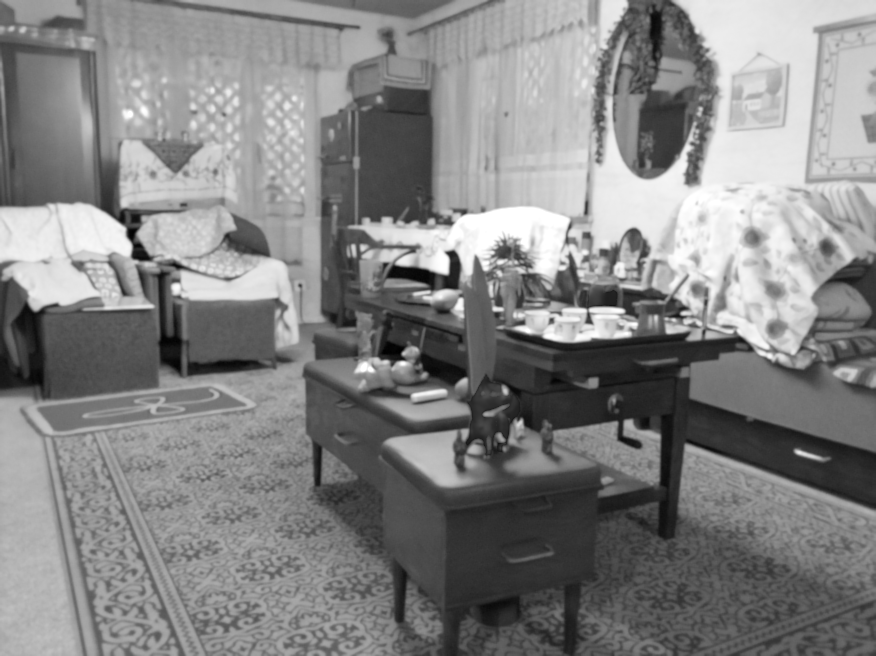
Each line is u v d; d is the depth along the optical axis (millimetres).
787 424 2632
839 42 3102
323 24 5827
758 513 2383
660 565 2020
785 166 3359
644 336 1850
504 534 1463
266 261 4386
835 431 2477
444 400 1990
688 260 2930
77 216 4078
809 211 2674
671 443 2121
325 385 2310
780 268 2642
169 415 3335
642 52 3982
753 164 3500
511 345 1859
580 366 1769
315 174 6138
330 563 1996
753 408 2748
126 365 3739
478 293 1517
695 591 1885
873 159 3010
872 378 2345
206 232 4583
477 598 1459
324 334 3032
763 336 2616
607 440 3112
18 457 2790
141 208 4810
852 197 2834
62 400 3539
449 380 2230
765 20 3401
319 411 2403
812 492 2590
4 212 3889
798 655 1620
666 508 2160
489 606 1701
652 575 1964
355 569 1966
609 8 4247
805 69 3249
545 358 1744
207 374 4176
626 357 1834
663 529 2177
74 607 1757
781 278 2645
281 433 3123
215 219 4637
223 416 3357
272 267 4316
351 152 5409
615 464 2819
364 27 5986
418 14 5989
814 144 3218
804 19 3239
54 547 2071
